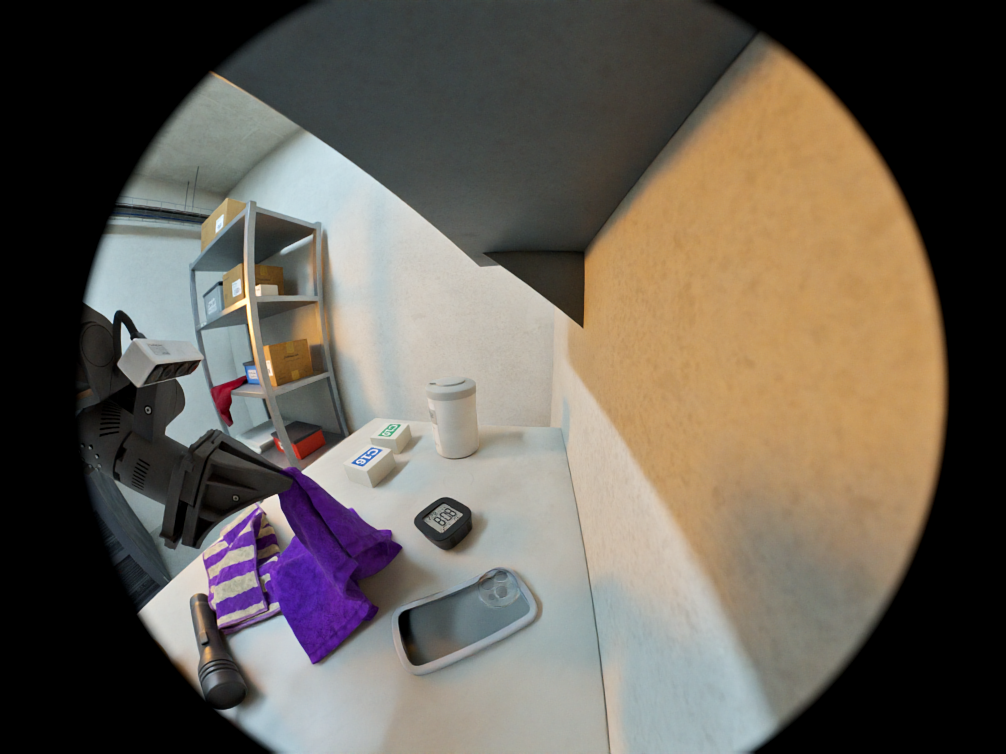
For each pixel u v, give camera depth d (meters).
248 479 0.117
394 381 1.057
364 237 0.841
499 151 0.099
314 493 0.159
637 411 0.160
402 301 0.928
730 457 0.065
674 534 0.092
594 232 0.233
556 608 0.188
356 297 0.939
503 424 1.065
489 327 0.931
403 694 0.089
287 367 0.799
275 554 0.183
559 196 0.156
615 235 0.182
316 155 0.675
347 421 1.180
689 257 0.086
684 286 0.095
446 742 0.055
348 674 0.092
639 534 0.131
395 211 0.795
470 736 0.062
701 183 0.062
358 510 0.317
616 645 0.112
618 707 0.068
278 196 0.756
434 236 0.826
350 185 0.750
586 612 0.179
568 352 0.520
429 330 0.959
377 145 0.077
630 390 0.174
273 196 0.754
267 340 1.081
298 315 0.999
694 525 0.079
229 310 0.553
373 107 0.050
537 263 0.329
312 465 0.416
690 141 0.056
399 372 1.039
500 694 0.101
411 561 0.243
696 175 0.063
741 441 0.060
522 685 0.109
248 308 0.539
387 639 0.139
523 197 0.161
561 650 0.141
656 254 0.117
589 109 0.061
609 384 0.229
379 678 0.098
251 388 0.729
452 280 0.882
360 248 0.859
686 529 0.084
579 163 0.108
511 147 0.096
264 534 0.200
